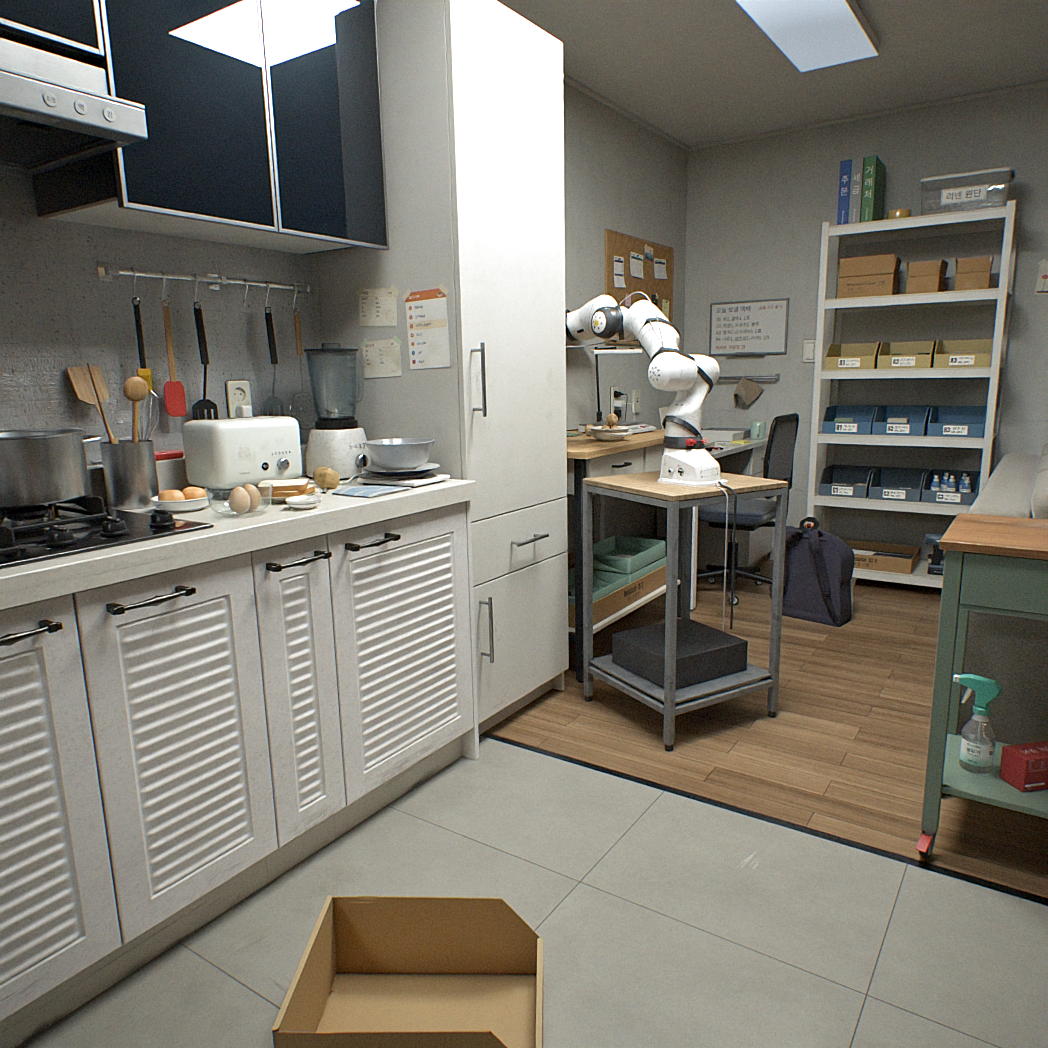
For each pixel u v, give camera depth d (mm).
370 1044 1164
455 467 2205
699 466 2346
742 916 1628
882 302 3708
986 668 2022
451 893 1718
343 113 1965
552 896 1701
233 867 1618
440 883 1752
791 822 1960
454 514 2112
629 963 1505
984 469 3593
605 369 3925
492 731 2488
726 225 4437
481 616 2311
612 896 1697
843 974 1467
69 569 1268
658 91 3565
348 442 2200
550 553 2601
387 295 2231
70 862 1339
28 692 1254
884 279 3755
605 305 2614
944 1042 1316
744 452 4181
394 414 2298
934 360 3662
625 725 2512
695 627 2674
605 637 3342
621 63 3231
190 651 1490
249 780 1631
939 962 1492
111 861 1401
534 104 2286
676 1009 1395
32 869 1288
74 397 1819
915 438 3733
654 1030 1351
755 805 2039
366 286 2271
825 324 4237
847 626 3422
